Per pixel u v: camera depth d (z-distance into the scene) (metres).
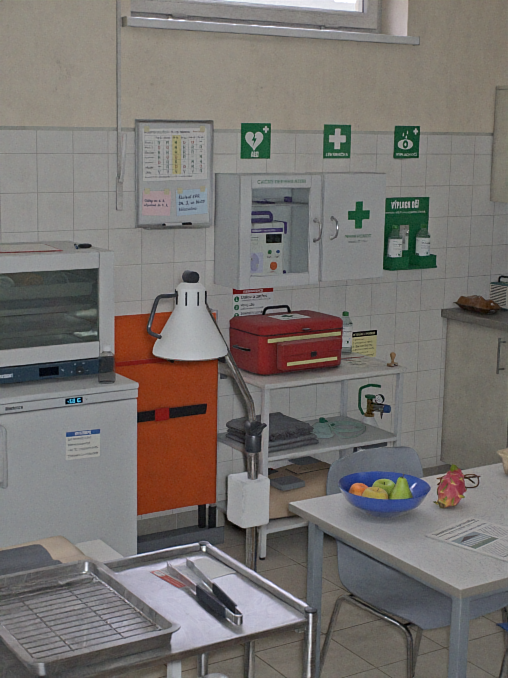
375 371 4.961
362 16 5.382
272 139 5.030
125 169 4.684
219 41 4.817
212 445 4.939
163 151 4.745
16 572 2.584
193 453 4.911
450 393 5.747
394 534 2.989
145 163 4.710
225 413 5.130
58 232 4.575
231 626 2.193
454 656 2.740
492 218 5.787
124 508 4.222
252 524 2.871
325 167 5.202
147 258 4.802
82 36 4.497
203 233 4.924
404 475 3.247
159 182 4.759
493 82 5.647
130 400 4.165
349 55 5.173
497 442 5.492
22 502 4.003
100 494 4.160
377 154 5.344
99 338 4.216
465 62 5.533
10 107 4.391
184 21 4.667
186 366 4.826
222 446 5.150
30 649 2.077
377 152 5.342
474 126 5.628
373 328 5.497
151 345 4.724
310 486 4.983
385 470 3.611
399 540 2.947
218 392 5.043
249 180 4.749
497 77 5.655
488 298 5.860
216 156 4.897
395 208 5.435
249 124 4.949
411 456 3.649
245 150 4.959
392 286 5.517
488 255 5.813
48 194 4.527
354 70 5.201
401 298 5.558
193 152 4.819
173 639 2.134
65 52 4.471
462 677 2.750
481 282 5.817
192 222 4.871
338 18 5.314
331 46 5.115
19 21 4.356
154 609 2.179
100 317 4.201
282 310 5.203
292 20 5.186
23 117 4.424
